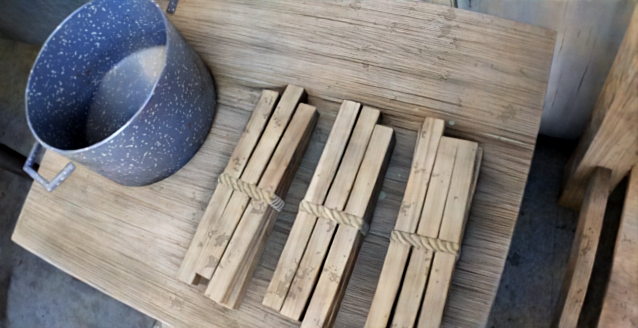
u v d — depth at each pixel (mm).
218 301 471
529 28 513
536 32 510
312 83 556
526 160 472
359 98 537
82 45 562
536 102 487
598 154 629
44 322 1060
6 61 1377
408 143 508
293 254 468
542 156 910
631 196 618
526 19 622
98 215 574
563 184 834
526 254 864
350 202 470
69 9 963
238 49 596
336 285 449
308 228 472
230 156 553
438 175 457
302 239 470
